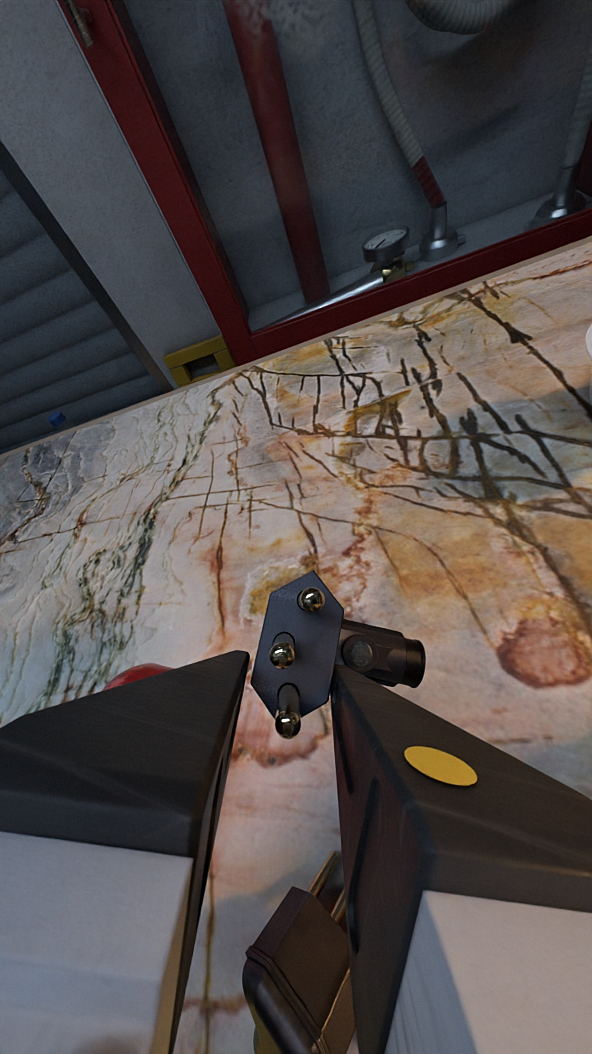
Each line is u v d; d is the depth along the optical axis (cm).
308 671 8.5
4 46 56.0
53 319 96.0
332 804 17.4
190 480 35.3
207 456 36.6
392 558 23.4
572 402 25.2
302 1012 11.4
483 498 23.5
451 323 34.8
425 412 29.5
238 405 39.8
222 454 35.9
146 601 28.6
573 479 22.1
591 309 29.5
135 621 27.9
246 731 20.6
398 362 34.3
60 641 29.4
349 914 5.1
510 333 31.2
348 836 5.6
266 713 20.7
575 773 15.1
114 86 43.1
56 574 34.4
